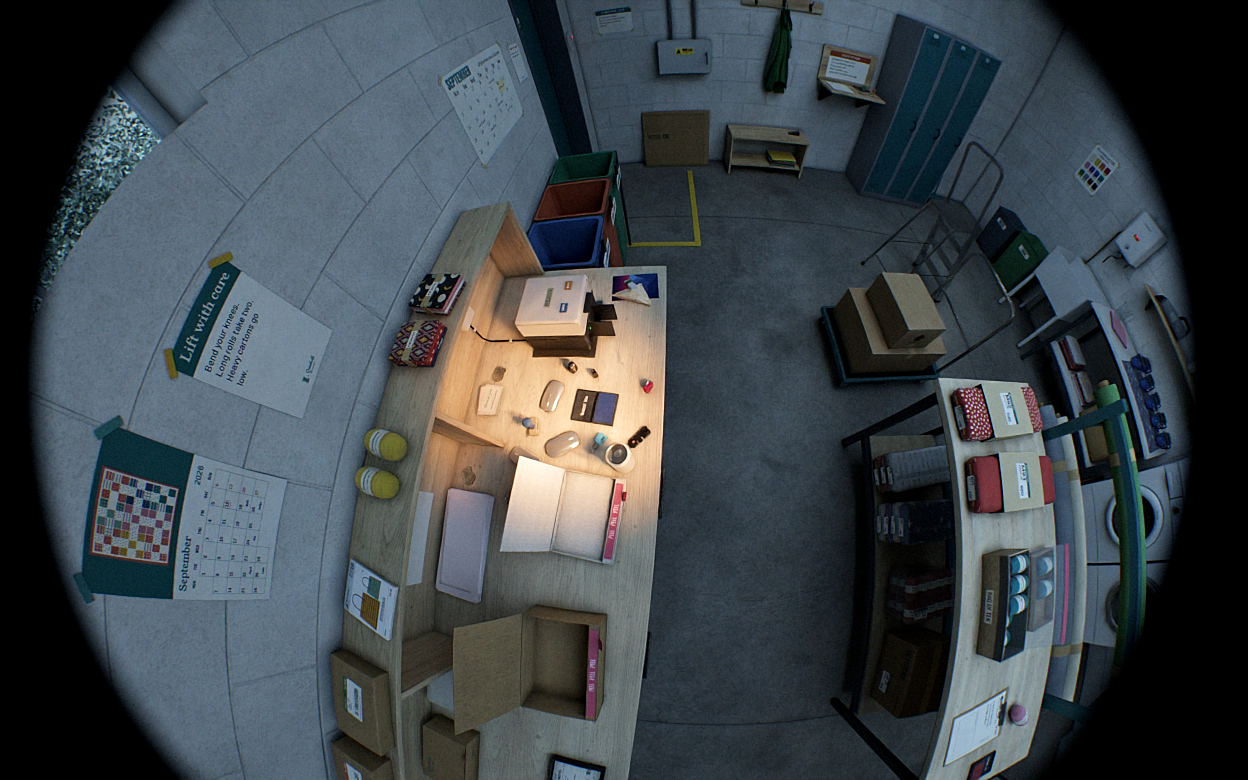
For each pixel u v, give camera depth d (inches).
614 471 36.05
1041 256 49.12
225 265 11.21
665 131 100.88
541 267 48.96
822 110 78.74
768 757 37.47
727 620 53.89
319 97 13.96
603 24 64.77
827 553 55.02
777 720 41.52
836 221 89.58
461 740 22.02
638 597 30.08
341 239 20.99
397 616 19.03
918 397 62.82
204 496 9.94
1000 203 63.73
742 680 47.56
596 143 108.69
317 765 9.39
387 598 19.30
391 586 19.70
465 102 33.08
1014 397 25.30
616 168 64.76
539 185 62.24
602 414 38.38
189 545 8.08
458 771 19.46
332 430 21.79
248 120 9.22
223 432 11.96
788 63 66.64
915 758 25.11
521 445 39.13
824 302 78.22
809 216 91.96
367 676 15.29
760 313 80.13
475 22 28.64
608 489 35.23
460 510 35.80
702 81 80.71
